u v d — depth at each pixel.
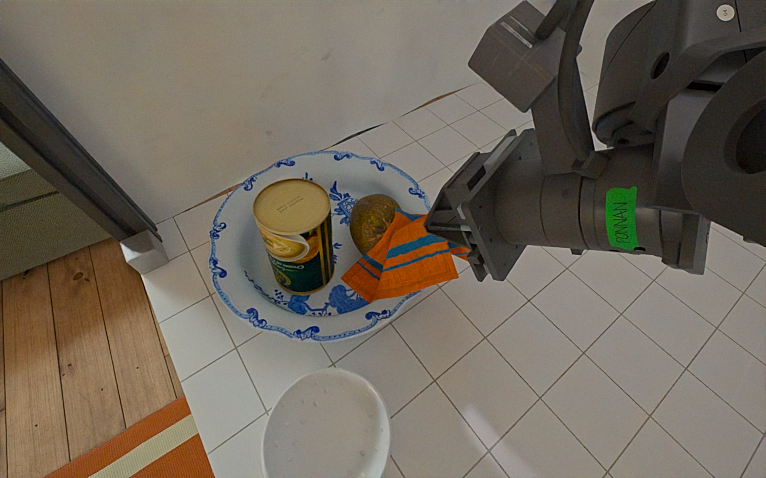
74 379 1.053
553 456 0.330
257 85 0.436
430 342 0.392
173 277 0.432
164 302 0.412
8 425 0.977
